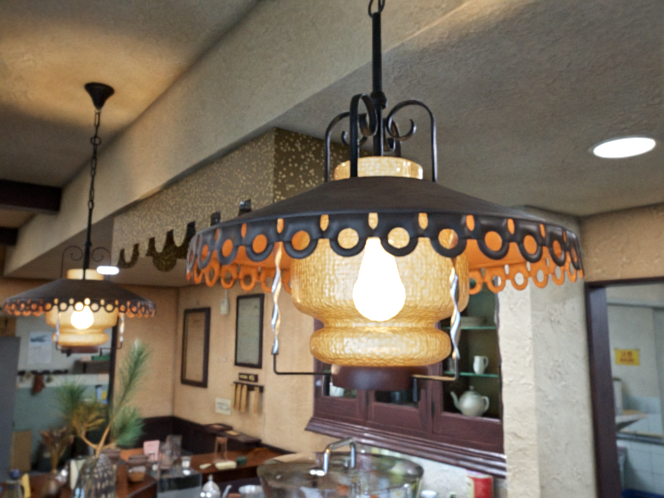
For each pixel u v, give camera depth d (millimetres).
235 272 766
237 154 1466
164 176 1808
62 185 3084
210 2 1383
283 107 1237
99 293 1617
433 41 938
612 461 2181
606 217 2215
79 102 1982
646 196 1956
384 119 703
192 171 1688
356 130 617
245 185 1412
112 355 5269
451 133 1361
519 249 466
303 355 3804
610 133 1355
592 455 2143
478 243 452
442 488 2738
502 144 1437
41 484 3028
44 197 3074
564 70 1037
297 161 1347
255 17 1393
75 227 2763
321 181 1383
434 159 645
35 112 2074
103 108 2034
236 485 3412
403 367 592
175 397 5476
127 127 2205
